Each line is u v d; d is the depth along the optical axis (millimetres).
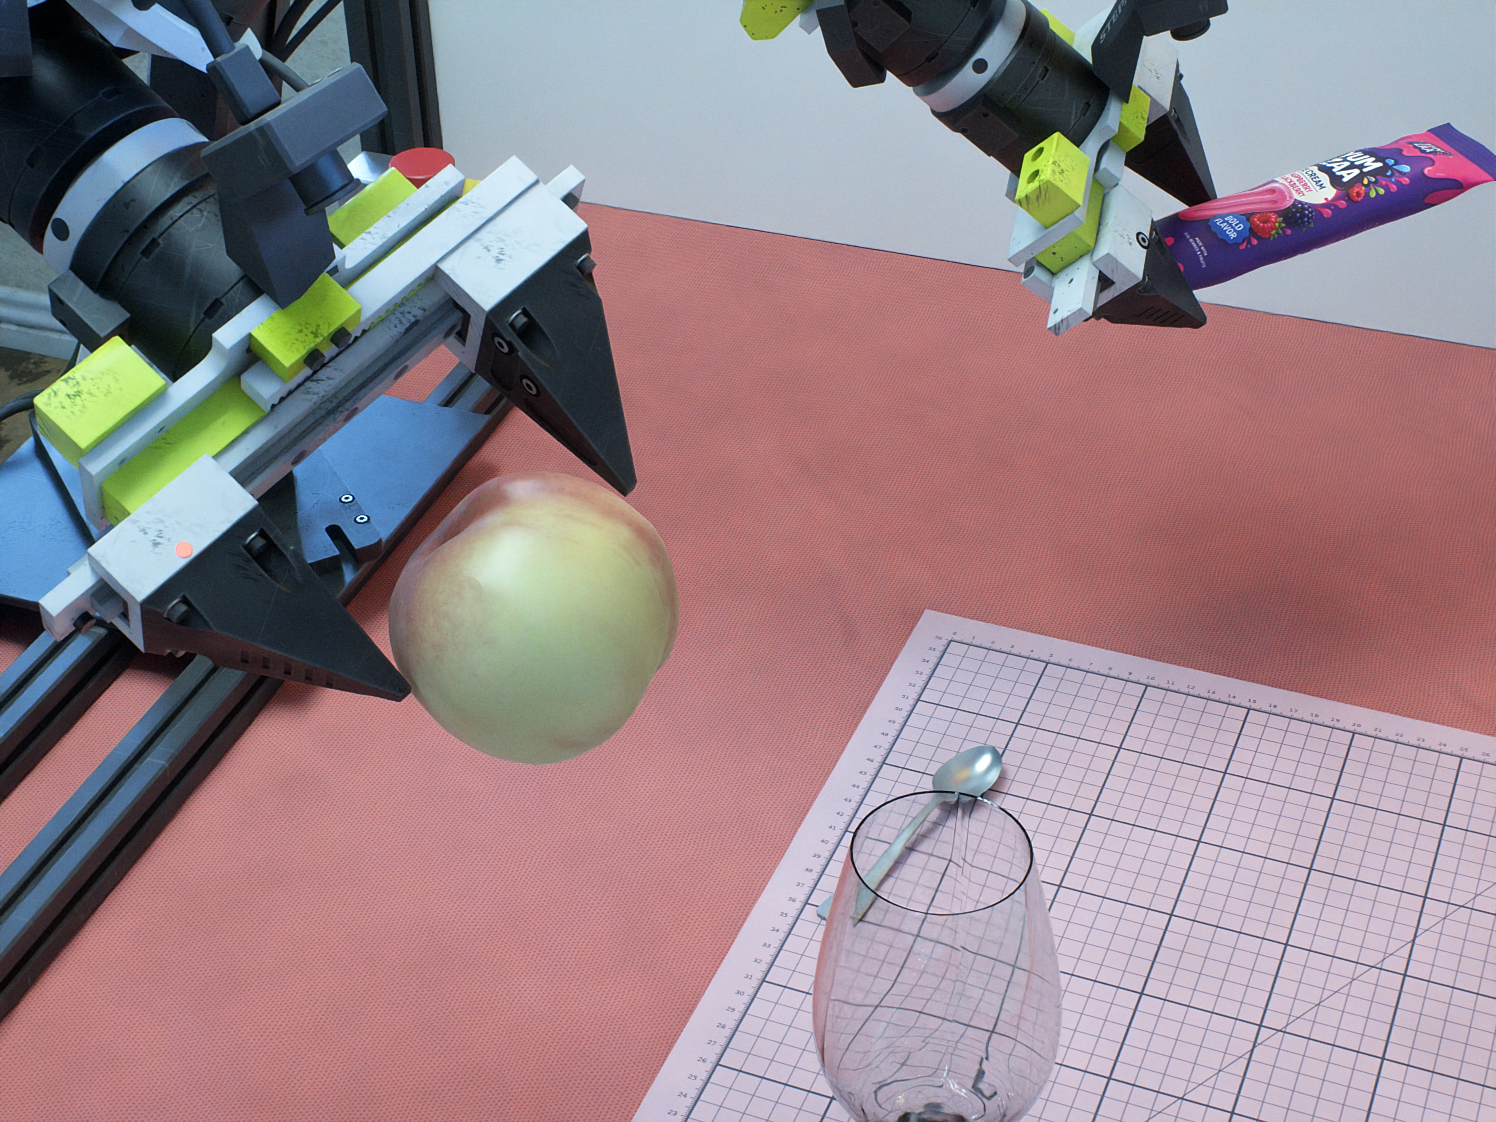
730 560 1275
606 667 662
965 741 1149
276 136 612
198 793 1132
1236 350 1438
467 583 658
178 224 673
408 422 1321
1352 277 1440
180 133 690
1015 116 1020
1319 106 1387
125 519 647
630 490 709
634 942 1049
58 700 1156
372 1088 984
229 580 652
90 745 1161
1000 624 1227
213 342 664
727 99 1521
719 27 1494
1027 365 1428
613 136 1566
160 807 1107
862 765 1136
